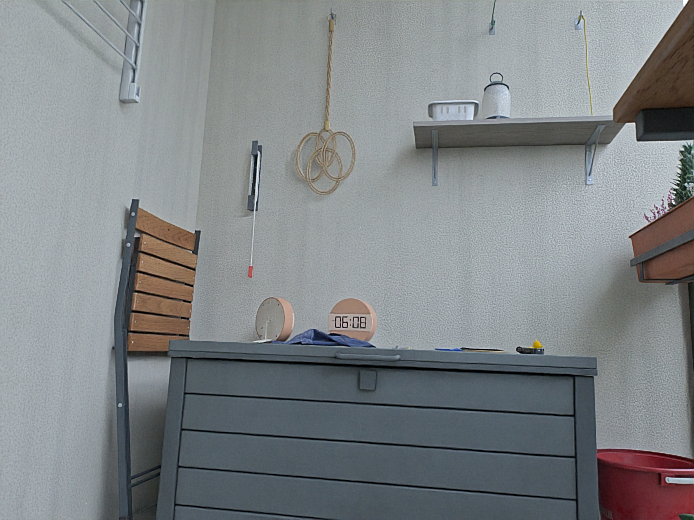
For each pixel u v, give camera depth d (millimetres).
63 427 1348
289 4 2146
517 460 1263
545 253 1818
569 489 1234
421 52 2017
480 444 1282
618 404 1703
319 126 2036
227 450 1381
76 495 1400
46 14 1274
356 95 2032
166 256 1726
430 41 2018
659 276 1540
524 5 1980
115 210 1551
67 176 1352
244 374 1407
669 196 1622
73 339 1381
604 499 1455
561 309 1779
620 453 1616
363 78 2038
